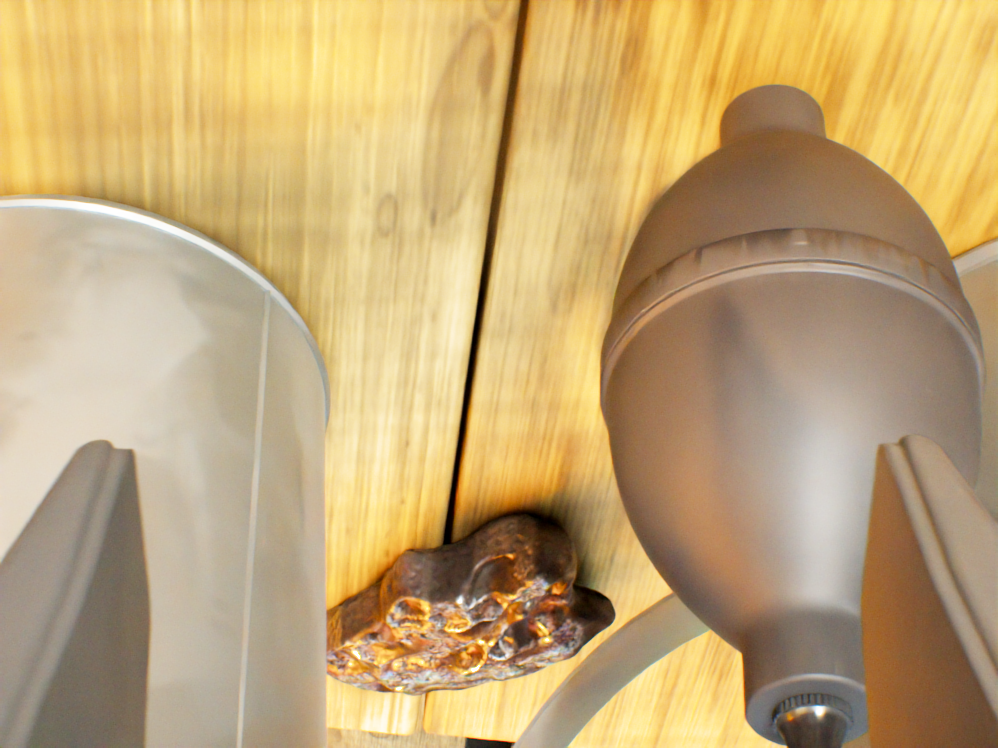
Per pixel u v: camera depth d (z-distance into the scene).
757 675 0.250
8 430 0.301
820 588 0.252
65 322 0.321
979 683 0.086
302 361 0.359
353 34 0.317
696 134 0.329
